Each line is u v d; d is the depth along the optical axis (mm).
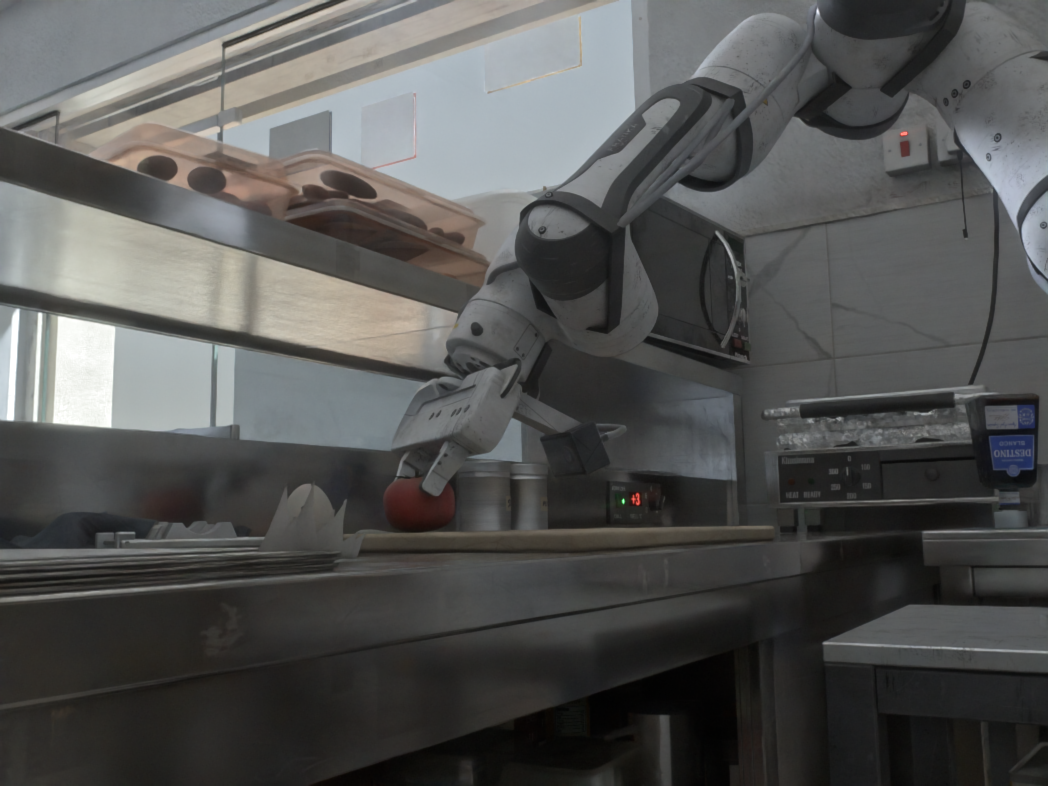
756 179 2228
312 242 1062
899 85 994
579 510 1537
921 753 1060
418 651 525
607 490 1621
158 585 386
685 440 2216
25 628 336
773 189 2204
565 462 992
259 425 3469
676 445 2226
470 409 857
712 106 936
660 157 896
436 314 1288
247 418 3506
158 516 886
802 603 1091
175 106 4000
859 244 2090
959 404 1665
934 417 1713
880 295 2056
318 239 1071
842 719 773
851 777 765
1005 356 1917
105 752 366
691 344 1914
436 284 1246
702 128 913
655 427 2258
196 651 395
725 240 2043
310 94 3897
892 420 1749
